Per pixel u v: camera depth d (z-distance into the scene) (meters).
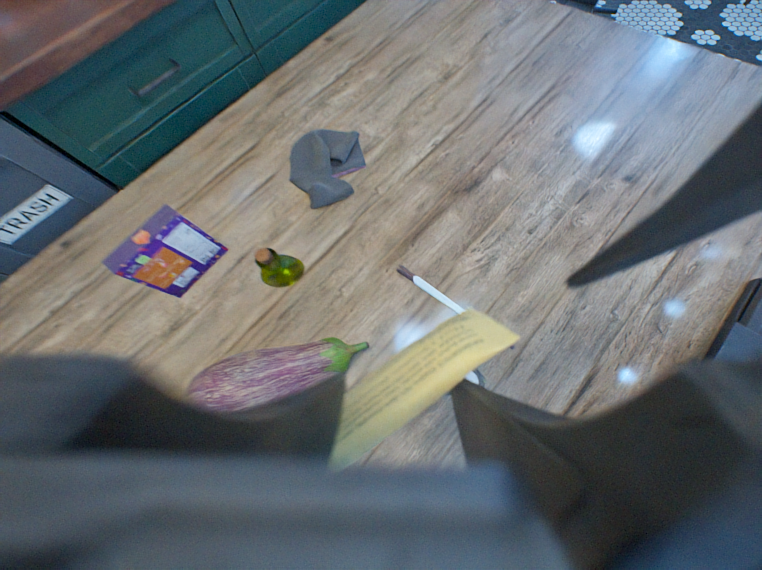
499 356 0.468
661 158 0.565
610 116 0.611
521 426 0.067
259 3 0.716
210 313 0.542
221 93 0.767
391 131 0.654
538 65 0.681
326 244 0.569
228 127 0.707
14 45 0.525
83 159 0.646
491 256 0.528
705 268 0.485
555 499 0.053
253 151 0.672
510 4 0.766
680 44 0.661
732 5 1.669
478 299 0.503
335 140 0.654
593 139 0.595
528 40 0.713
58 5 0.560
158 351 0.526
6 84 0.503
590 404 0.433
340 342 0.459
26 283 0.605
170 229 0.468
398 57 0.736
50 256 0.623
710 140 0.568
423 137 0.639
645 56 0.659
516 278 0.510
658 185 0.545
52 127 0.582
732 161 0.052
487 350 0.113
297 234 0.583
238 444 0.054
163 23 0.608
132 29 0.581
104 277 0.592
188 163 0.679
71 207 0.691
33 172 0.601
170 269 0.508
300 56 0.774
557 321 0.478
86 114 0.613
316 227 0.585
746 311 0.431
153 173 0.678
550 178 0.573
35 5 0.568
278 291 0.544
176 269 0.517
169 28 0.626
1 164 0.569
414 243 0.552
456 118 0.649
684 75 0.630
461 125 0.640
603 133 0.598
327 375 0.444
